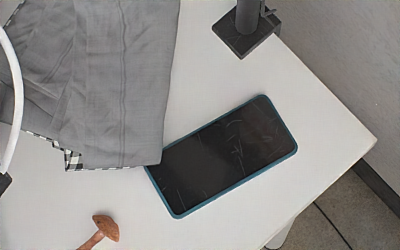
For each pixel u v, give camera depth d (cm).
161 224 113.6
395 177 171.8
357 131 116.1
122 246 113.0
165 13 115.1
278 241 175.4
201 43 118.7
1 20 119.6
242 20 113.8
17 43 116.8
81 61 115.0
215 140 114.9
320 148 115.6
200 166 114.1
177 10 116.0
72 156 114.9
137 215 113.8
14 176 115.0
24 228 113.5
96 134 112.8
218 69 118.0
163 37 114.6
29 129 115.1
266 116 115.6
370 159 175.9
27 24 117.3
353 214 186.6
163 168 114.0
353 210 186.7
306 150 115.5
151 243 113.0
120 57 114.6
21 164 115.3
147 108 113.0
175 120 116.5
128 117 112.9
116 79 113.9
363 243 185.2
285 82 117.5
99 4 115.5
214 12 119.7
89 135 112.9
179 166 114.1
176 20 115.8
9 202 114.3
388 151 165.2
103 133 112.8
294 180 114.7
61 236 113.3
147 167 114.1
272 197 114.2
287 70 117.9
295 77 117.7
